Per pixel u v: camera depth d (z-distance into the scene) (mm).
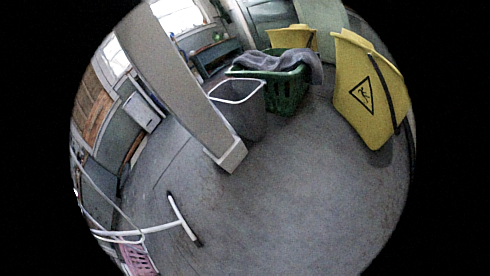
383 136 164
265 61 478
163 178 610
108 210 442
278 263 212
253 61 489
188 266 251
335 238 184
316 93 566
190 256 289
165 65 146
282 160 431
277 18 752
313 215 276
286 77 301
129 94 833
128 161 1118
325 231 222
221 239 325
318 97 543
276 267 202
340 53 206
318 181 333
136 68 101
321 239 210
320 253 175
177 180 558
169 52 134
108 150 752
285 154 440
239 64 511
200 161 574
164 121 1139
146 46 87
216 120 317
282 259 218
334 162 340
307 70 401
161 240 356
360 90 219
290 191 356
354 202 219
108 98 538
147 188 623
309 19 386
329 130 416
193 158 605
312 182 341
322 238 211
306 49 300
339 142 368
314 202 300
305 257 191
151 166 746
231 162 437
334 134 396
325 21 288
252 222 338
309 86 623
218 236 335
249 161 480
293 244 242
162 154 761
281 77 308
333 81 581
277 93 604
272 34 494
